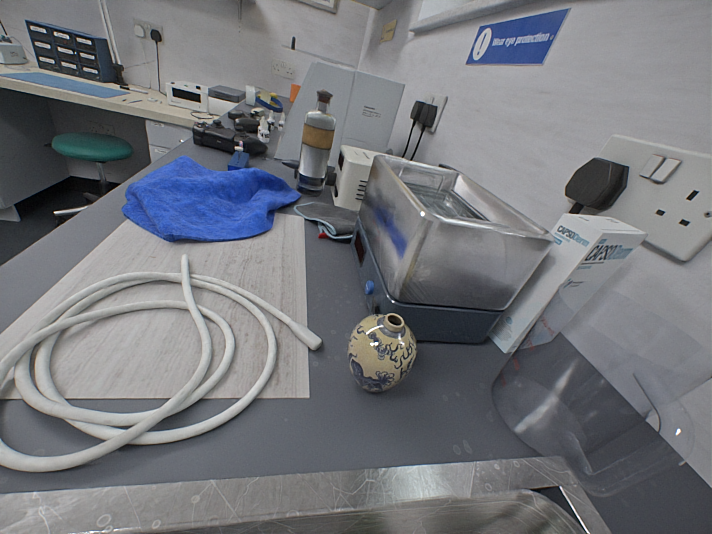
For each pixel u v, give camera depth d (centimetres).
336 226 42.1
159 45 166.8
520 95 48.9
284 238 39.9
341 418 21.0
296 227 43.4
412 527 19.9
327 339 26.9
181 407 18.6
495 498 19.3
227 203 41.8
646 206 29.4
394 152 104.6
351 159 47.2
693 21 28.2
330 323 28.7
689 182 26.5
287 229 42.2
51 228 164.9
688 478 23.7
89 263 27.5
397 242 25.2
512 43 51.8
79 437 16.5
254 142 64.7
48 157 178.3
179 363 21.4
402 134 99.0
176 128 142.6
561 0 43.1
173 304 25.2
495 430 23.2
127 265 28.5
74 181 201.5
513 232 22.8
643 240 29.5
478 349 30.7
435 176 37.9
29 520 13.3
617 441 25.1
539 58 45.6
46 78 136.7
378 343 19.9
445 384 25.8
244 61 176.6
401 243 24.4
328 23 171.9
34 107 164.8
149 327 23.3
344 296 32.7
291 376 22.7
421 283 24.4
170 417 18.4
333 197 54.7
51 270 25.9
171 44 167.3
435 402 24.0
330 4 166.5
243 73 180.0
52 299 23.4
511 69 51.7
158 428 17.8
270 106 124.2
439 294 25.4
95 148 148.7
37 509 13.7
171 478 15.9
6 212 159.3
